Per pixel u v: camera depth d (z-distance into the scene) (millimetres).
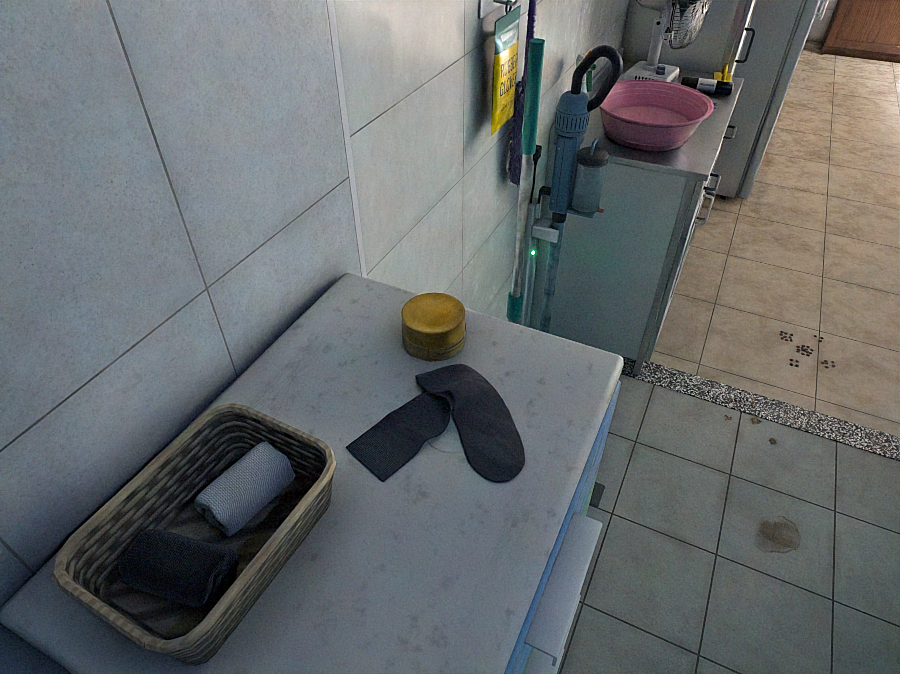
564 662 1519
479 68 1229
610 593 1648
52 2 464
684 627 1580
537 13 1435
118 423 642
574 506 682
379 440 696
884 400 2154
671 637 1562
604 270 2039
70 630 544
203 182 651
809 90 4325
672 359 2316
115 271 584
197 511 627
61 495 604
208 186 659
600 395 749
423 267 1266
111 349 607
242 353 796
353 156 910
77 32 487
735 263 2775
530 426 713
